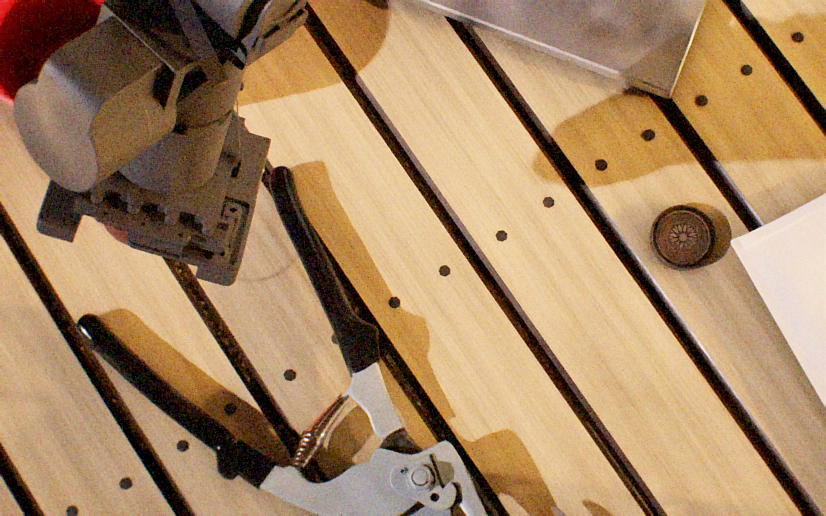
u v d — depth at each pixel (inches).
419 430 45.37
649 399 45.65
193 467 45.02
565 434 45.37
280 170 46.51
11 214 46.76
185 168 35.26
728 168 47.37
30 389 45.49
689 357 45.97
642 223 46.94
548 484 45.02
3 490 44.78
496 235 46.76
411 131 47.52
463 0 47.91
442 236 46.74
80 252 46.51
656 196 47.15
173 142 34.53
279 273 46.43
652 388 45.73
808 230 46.40
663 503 44.93
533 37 47.65
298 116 47.58
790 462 45.27
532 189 47.13
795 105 47.87
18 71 46.66
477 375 45.76
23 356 45.72
